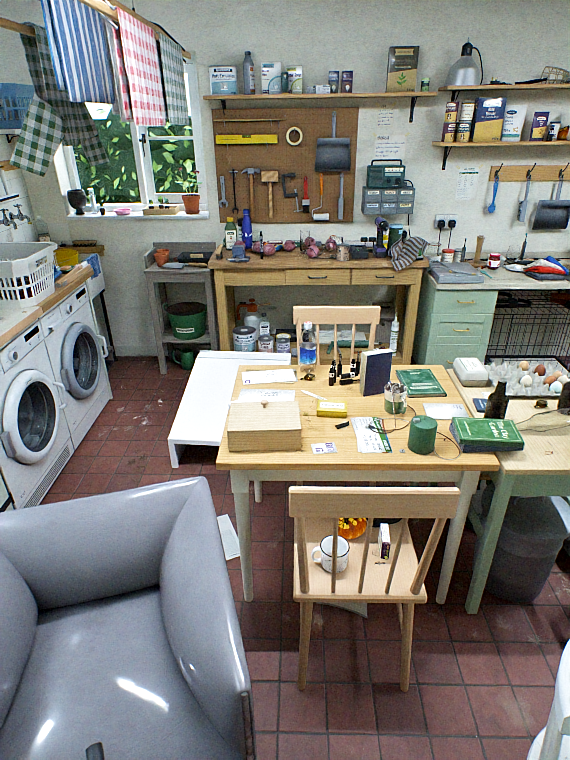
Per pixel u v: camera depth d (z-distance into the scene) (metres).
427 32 2.890
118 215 3.437
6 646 1.156
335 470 1.619
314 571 1.523
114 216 3.421
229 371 2.991
